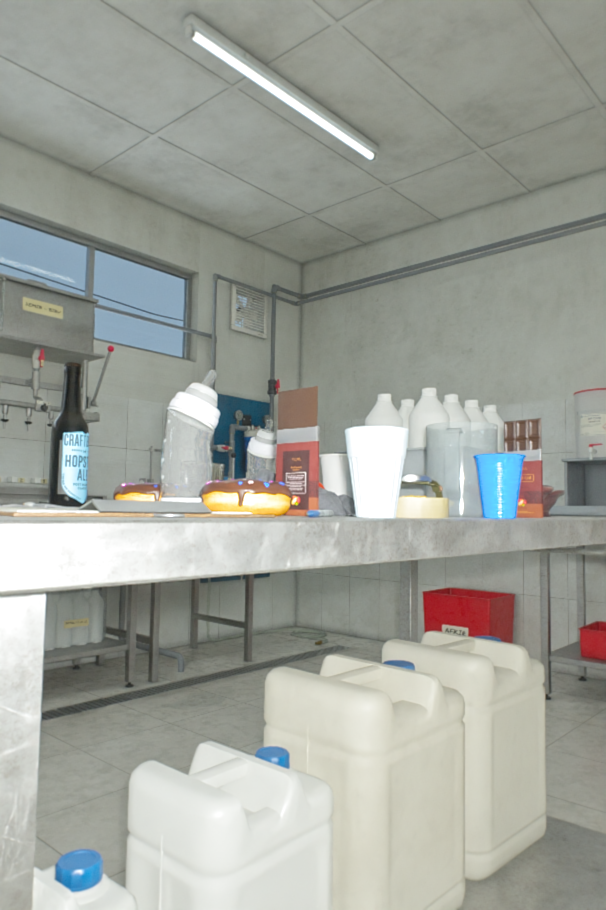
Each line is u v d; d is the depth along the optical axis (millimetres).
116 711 2794
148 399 4011
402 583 1719
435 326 4274
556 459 3693
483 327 4046
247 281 4670
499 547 788
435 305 4285
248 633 3748
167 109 3148
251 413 4625
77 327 3306
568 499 3322
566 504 3313
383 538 612
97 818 1837
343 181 3814
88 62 2821
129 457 3896
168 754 2320
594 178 3657
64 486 986
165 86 2975
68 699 2954
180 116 3203
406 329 4423
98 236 3798
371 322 4623
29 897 385
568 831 1391
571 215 3729
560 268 3751
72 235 3754
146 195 4026
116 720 2677
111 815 1856
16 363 3414
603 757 2359
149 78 2921
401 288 4473
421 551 660
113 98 3069
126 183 3880
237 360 4570
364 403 4616
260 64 2790
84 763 2226
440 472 1255
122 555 406
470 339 4100
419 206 4110
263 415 4712
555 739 2539
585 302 3644
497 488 882
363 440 701
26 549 362
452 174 3713
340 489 1285
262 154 3537
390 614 4355
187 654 3894
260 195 4003
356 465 712
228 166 3667
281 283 4932
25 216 3539
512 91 2969
